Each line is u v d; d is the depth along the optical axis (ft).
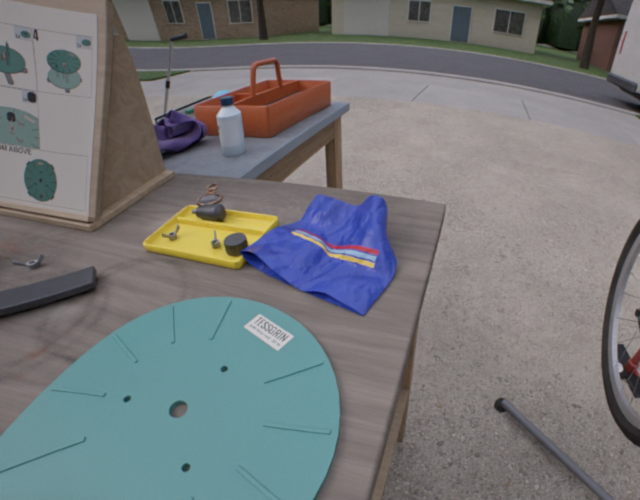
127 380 0.879
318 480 0.755
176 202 1.727
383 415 0.927
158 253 1.378
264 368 0.982
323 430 0.852
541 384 3.894
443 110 13.020
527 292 5.114
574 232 6.588
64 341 0.973
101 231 1.483
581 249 6.143
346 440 0.862
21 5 1.368
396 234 1.595
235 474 0.735
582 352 4.289
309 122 3.093
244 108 2.578
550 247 6.092
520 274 5.428
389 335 1.146
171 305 1.129
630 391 3.834
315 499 0.735
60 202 1.489
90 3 1.326
